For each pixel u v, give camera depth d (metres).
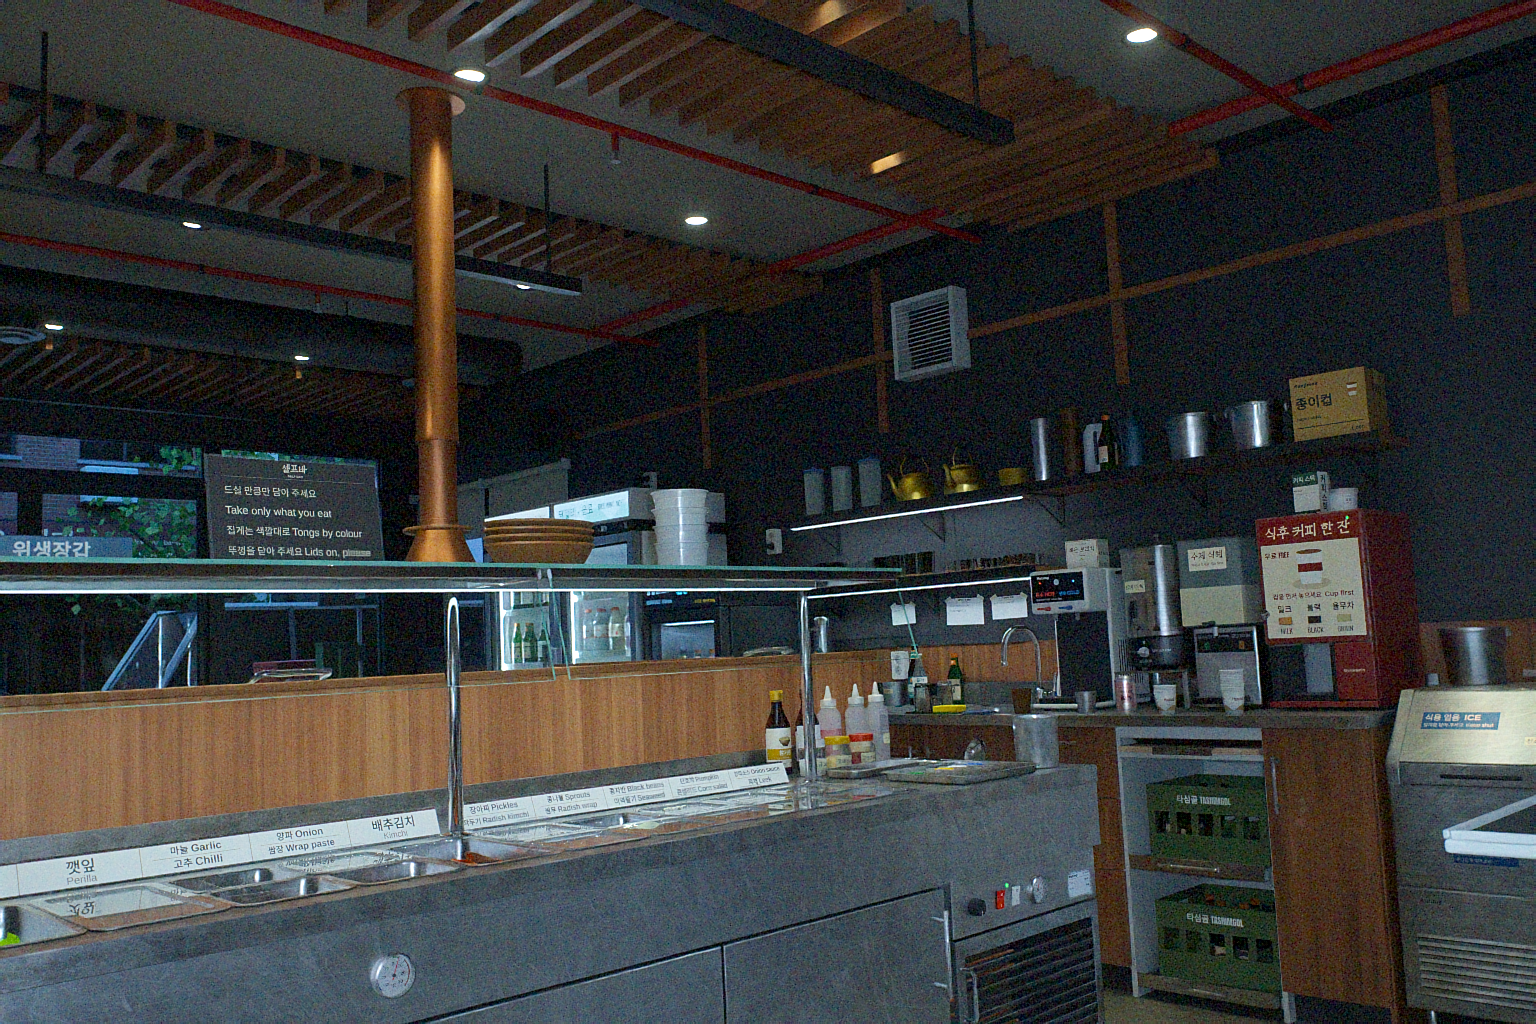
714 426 6.553
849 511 5.500
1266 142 4.488
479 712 2.688
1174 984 3.990
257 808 2.348
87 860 1.926
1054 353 5.092
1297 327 4.386
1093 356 4.963
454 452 3.832
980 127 3.238
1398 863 3.545
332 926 1.715
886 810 2.500
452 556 3.731
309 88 3.827
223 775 2.312
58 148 3.929
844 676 3.470
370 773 2.507
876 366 5.752
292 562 1.859
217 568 1.769
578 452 7.404
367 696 2.520
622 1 3.252
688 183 4.762
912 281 5.636
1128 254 4.868
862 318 5.843
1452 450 4.014
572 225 4.950
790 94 3.794
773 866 2.284
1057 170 4.607
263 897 1.856
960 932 2.625
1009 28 3.664
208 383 7.176
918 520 5.564
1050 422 5.094
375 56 3.485
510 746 2.731
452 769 2.310
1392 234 4.168
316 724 2.442
